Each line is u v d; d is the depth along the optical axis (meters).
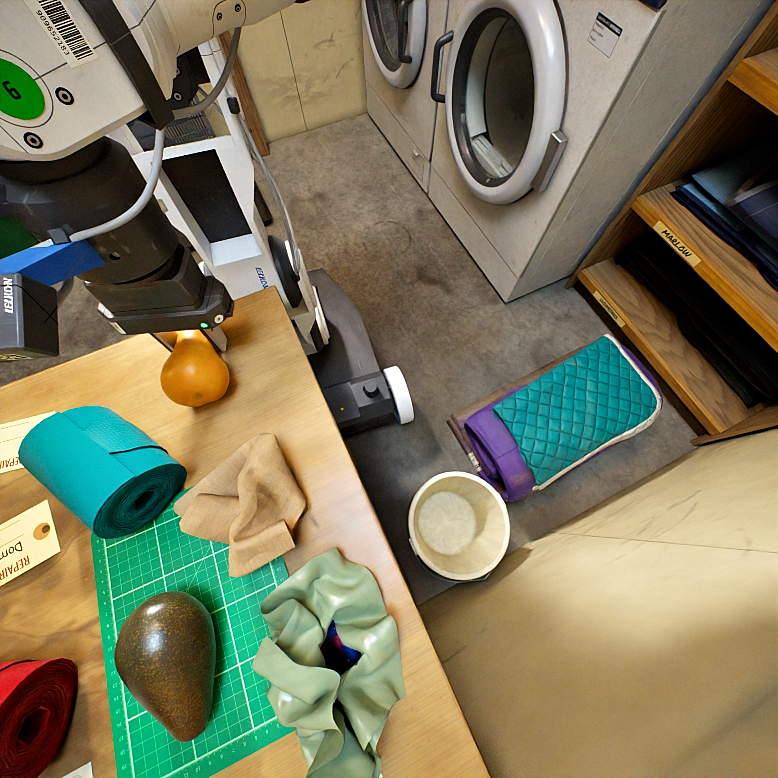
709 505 0.671
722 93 0.771
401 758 0.281
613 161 0.881
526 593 0.701
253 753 0.282
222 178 0.494
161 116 0.209
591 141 0.782
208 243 0.567
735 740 0.253
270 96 1.591
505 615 0.650
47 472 0.292
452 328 1.352
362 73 1.675
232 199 0.525
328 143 1.754
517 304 1.391
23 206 0.211
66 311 1.390
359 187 1.638
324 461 0.369
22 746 0.252
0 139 0.171
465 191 1.300
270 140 1.750
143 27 0.184
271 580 0.325
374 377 1.046
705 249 0.930
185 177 0.478
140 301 0.308
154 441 0.343
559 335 1.338
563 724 0.343
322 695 0.248
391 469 1.153
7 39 0.155
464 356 1.307
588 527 0.916
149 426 0.385
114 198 0.230
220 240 0.578
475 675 0.505
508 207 1.119
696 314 1.147
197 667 0.268
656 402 0.991
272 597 0.281
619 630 0.441
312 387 0.401
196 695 0.265
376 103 1.675
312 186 1.642
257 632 0.310
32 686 0.263
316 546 0.339
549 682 0.412
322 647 0.301
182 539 0.339
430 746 0.283
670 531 0.646
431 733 0.286
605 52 0.678
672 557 0.551
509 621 0.618
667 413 1.220
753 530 0.510
